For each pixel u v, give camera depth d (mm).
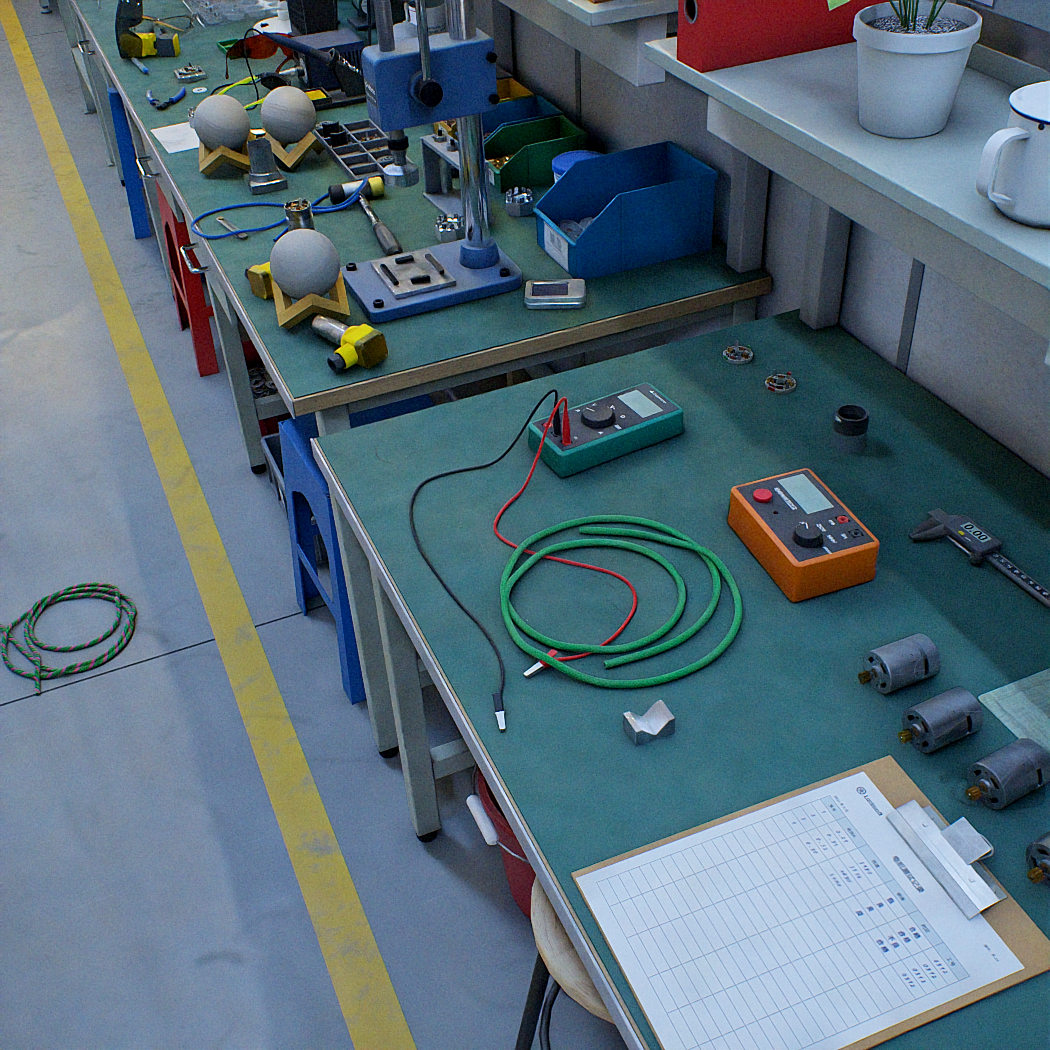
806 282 1699
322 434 1737
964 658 1199
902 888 994
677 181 1838
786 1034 901
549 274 1892
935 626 1236
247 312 1841
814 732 1133
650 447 1510
